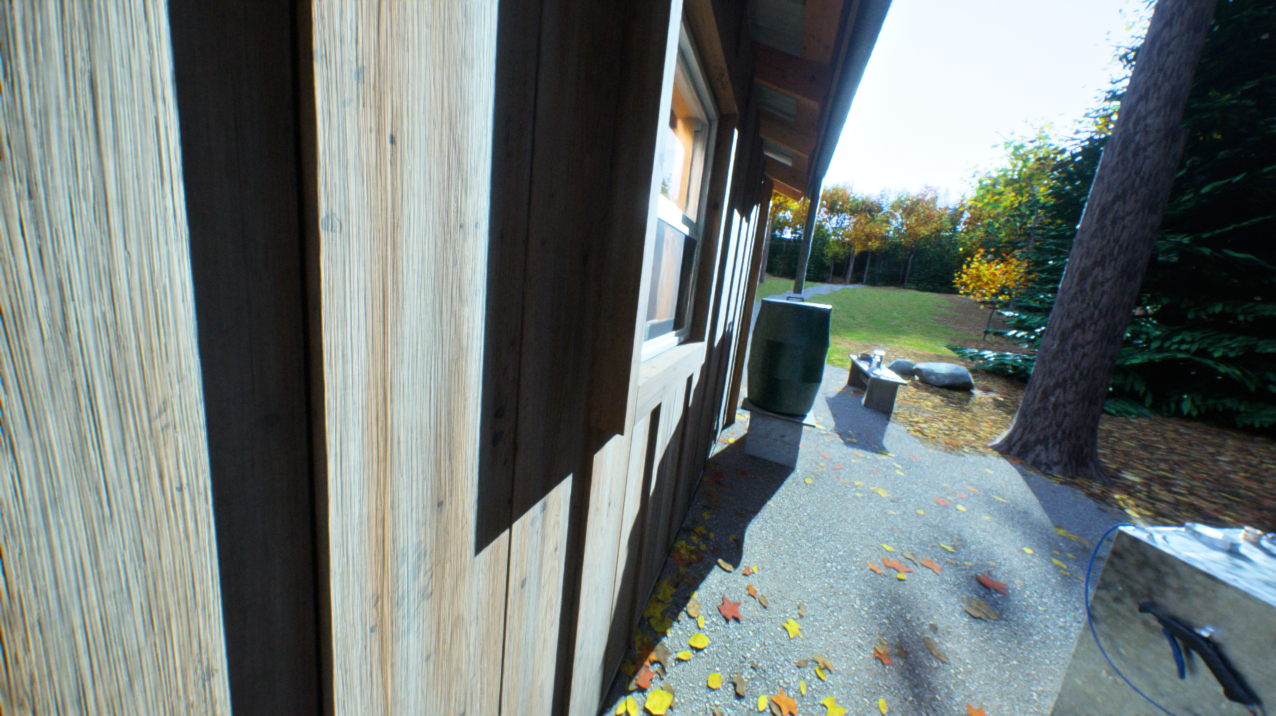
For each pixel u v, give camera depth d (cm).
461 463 36.4
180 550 19.0
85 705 16.9
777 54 151.2
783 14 136.1
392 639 32.1
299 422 23.0
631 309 55.3
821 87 145.4
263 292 20.4
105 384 16.0
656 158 52.1
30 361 14.3
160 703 19.2
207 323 18.5
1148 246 269.0
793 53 154.3
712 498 205.4
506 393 41.0
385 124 23.5
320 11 19.6
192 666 20.1
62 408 15.1
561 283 47.7
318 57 19.8
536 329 44.3
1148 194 265.1
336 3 20.1
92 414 15.8
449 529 36.3
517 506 46.6
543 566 55.6
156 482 17.8
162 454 17.8
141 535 17.6
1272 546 84.6
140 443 17.1
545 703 64.4
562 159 43.6
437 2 26.7
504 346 39.5
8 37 12.9
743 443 282.4
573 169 46.1
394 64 24.7
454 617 39.1
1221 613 71.2
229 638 21.4
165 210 16.7
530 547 51.2
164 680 19.2
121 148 15.4
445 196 29.9
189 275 17.7
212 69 17.3
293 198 20.9
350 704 27.8
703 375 168.2
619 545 90.1
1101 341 282.1
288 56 19.7
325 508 23.9
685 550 163.0
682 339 106.8
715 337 174.0
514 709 54.5
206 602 20.2
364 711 29.0
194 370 18.4
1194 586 74.5
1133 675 81.4
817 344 238.8
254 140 19.0
